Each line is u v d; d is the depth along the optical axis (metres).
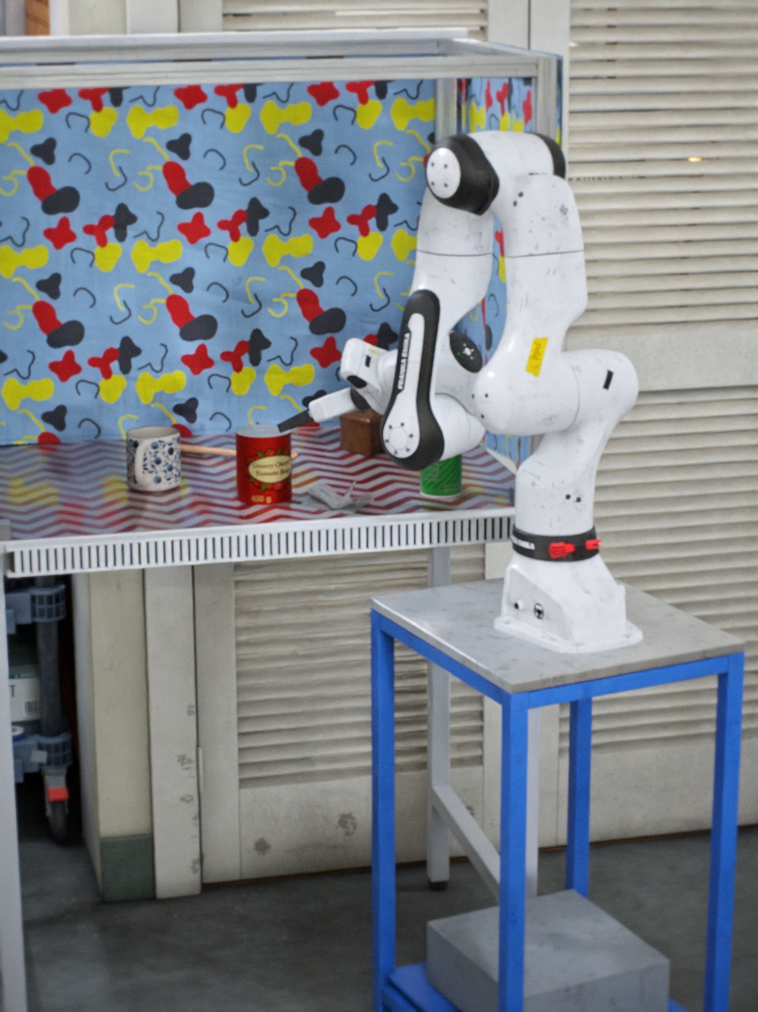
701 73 4.056
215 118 3.803
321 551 3.357
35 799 4.656
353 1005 3.765
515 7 3.941
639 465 4.219
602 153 4.058
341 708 4.222
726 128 4.114
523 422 3.010
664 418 4.207
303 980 3.856
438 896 4.184
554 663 2.978
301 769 4.211
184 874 4.179
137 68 3.146
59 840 4.395
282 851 4.239
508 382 2.994
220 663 4.115
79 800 4.650
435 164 3.047
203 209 3.835
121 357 3.866
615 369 3.074
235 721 4.151
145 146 3.789
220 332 3.894
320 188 3.875
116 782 4.123
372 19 3.902
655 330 4.171
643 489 4.247
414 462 3.176
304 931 4.043
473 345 3.241
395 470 3.669
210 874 4.215
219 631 4.099
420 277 3.177
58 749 4.401
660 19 4.017
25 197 3.767
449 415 3.198
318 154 3.860
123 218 3.808
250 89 3.810
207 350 3.896
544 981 3.166
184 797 4.140
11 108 3.724
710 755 4.407
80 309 3.837
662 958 3.232
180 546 3.307
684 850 4.378
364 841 4.274
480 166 3.022
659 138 4.070
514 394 2.991
